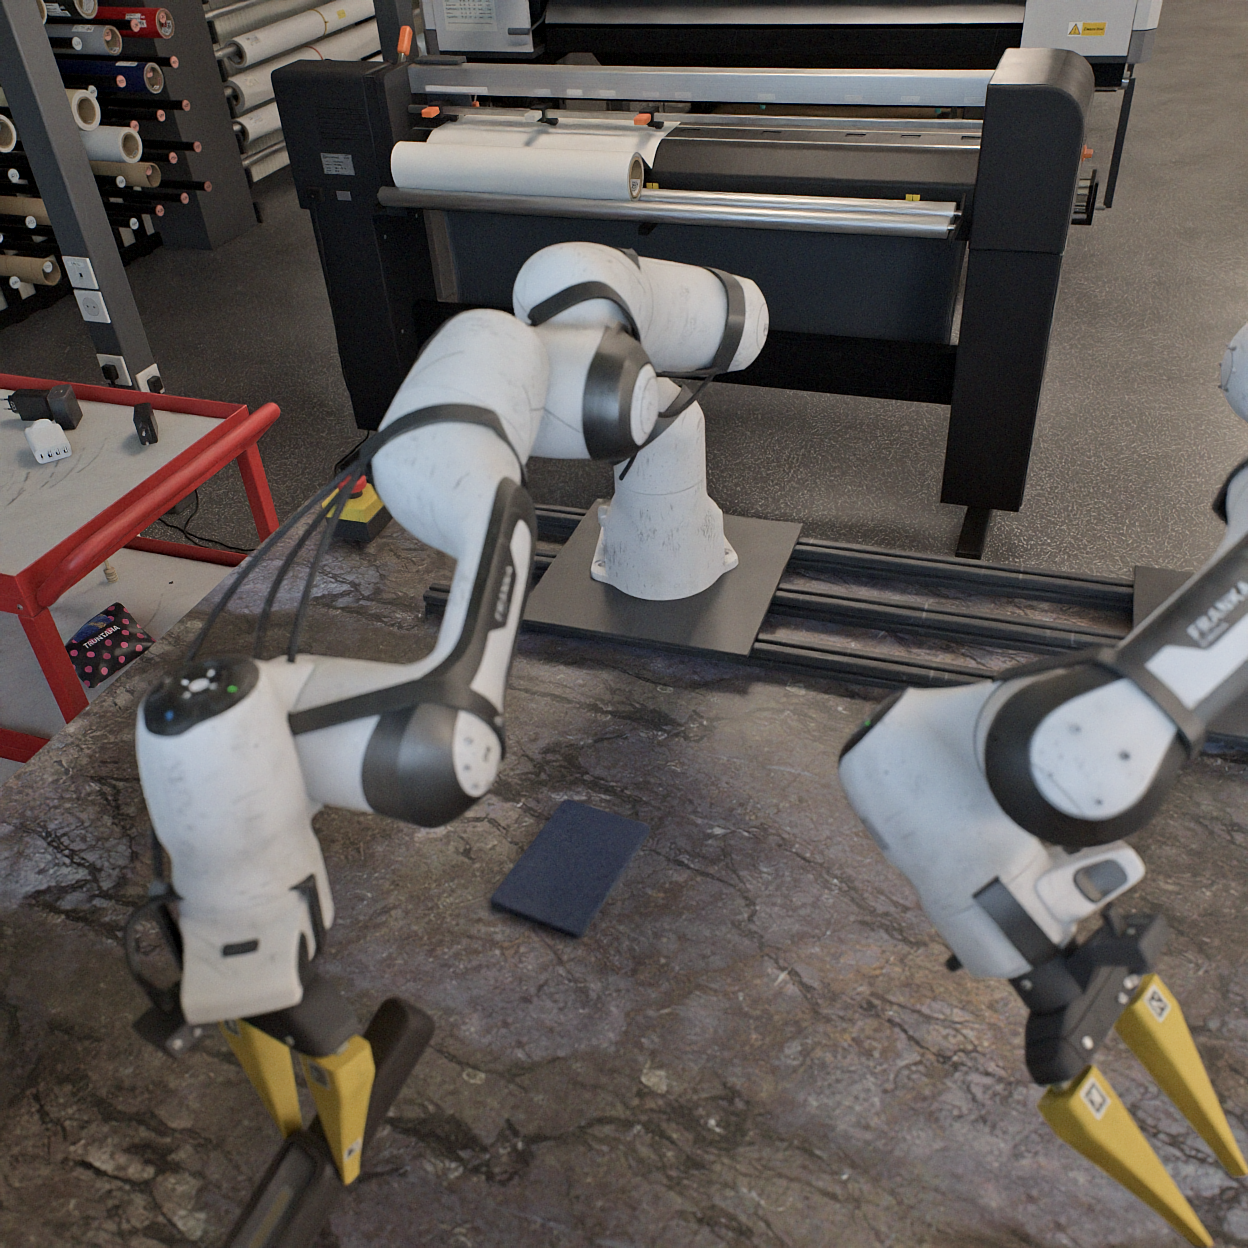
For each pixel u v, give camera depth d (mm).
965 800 767
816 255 3152
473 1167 940
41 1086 1024
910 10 4028
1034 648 1397
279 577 882
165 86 5092
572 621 1448
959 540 2975
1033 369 2830
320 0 6421
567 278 1044
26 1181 957
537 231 3395
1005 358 2837
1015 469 2990
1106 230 4998
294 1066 1022
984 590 1500
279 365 4426
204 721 674
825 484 3498
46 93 2921
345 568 1642
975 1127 941
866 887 1138
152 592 2231
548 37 4483
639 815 1231
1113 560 3098
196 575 2269
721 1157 933
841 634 1455
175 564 2305
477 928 1127
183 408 2103
